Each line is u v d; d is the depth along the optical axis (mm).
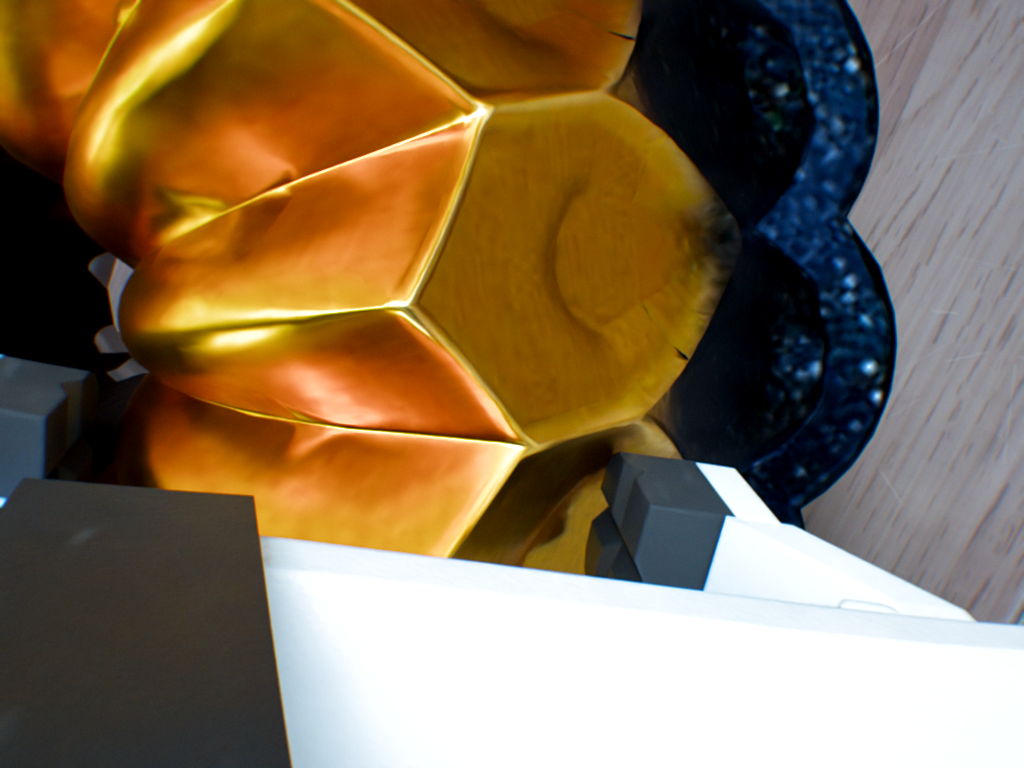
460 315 81
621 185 111
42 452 85
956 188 236
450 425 89
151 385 103
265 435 90
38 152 97
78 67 88
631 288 114
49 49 85
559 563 115
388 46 79
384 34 78
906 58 243
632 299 115
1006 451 227
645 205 117
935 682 54
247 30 74
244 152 82
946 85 239
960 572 229
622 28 112
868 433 167
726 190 134
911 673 54
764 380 162
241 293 79
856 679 53
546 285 96
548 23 107
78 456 99
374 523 84
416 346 79
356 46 78
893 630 60
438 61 83
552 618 52
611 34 111
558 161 96
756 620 57
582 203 106
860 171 160
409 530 85
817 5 156
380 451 89
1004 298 230
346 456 88
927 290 238
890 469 238
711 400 137
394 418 88
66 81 89
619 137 107
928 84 241
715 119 139
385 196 82
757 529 93
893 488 237
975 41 237
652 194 117
